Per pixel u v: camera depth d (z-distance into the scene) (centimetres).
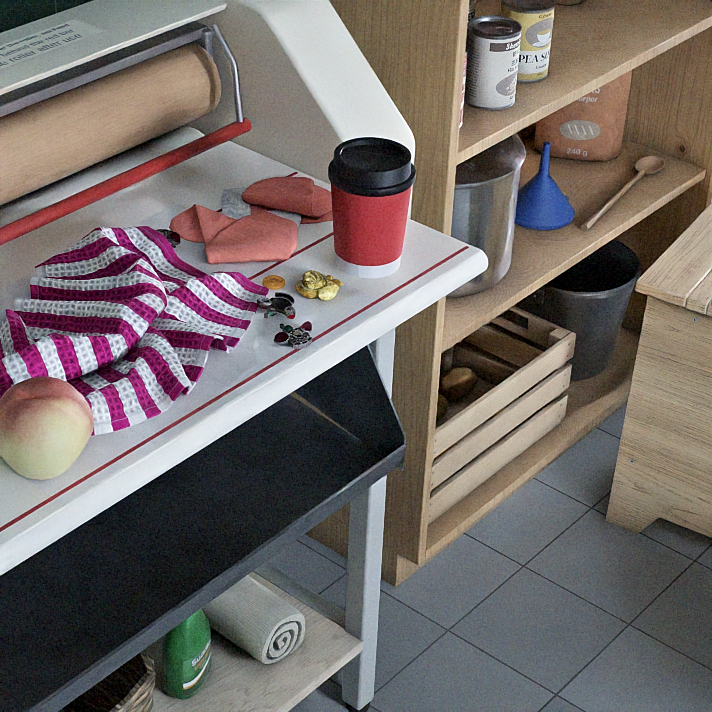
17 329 146.3
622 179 271.6
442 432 241.8
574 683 236.7
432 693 234.0
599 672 238.8
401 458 190.7
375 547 213.2
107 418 138.1
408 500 241.6
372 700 232.4
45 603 167.8
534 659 240.6
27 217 159.4
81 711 207.2
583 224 256.0
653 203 264.9
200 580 173.1
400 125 179.8
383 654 240.3
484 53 217.7
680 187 270.6
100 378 144.6
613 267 290.2
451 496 252.6
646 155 279.5
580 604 251.0
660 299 241.8
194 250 164.6
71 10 174.0
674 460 254.5
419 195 213.7
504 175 228.9
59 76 167.7
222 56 181.4
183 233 166.8
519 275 244.0
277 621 212.7
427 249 166.6
